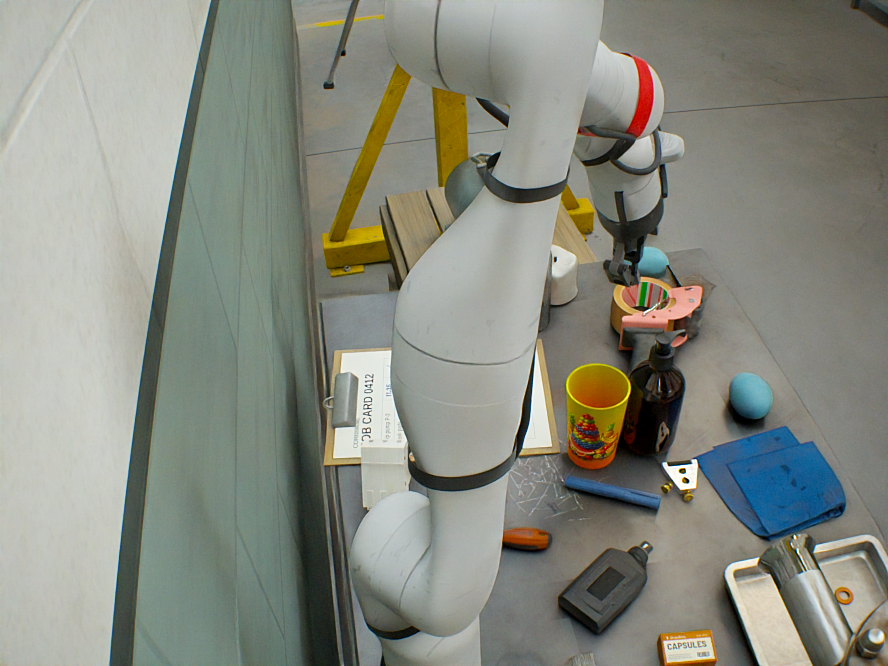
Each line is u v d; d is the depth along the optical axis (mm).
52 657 294
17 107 342
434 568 585
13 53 341
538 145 428
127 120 540
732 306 1322
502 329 491
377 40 3835
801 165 2810
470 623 644
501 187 442
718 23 3848
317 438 1799
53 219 377
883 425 1897
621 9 4013
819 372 2047
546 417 1161
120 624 379
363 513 1063
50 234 370
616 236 908
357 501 1078
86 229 426
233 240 979
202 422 656
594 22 414
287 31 3103
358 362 1267
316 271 2487
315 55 3748
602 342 1276
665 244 2491
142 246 544
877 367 2045
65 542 332
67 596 322
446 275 480
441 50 417
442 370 503
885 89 3274
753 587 934
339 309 1373
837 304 2241
